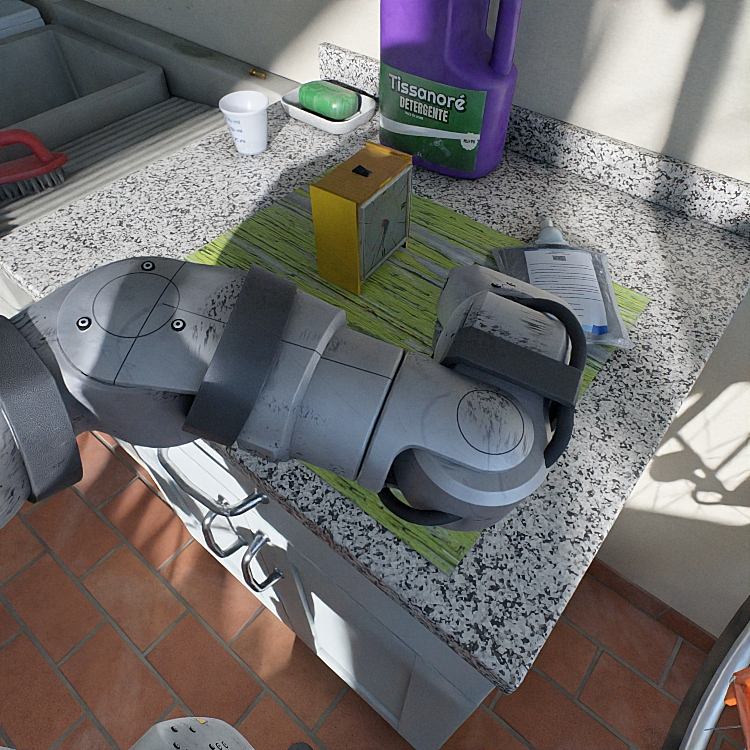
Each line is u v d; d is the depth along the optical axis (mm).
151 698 1108
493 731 1071
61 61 1200
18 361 192
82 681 1128
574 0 584
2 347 193
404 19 580
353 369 203
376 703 958
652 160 613
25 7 1211
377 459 200
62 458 204
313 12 812
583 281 510
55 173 828
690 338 506
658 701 1102
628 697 1106
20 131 772
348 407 199
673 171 606
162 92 1034
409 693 677
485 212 632
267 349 195
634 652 1159
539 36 629
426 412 198
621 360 489
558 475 417
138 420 215
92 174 842
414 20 574
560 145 671
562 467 421
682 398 463
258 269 216
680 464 887
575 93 642
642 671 1136
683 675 1131
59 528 1338
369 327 515
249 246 592
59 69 1205
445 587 364
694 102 570
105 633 1186
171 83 1050
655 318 523
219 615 1209
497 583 366
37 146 786
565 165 682
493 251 578
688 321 520
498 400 205
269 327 198
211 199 651
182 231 612
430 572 371
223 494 669
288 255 582
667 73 570
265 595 1022
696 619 1114
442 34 565
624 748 1052
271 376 197
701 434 824
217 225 618
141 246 595
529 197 651
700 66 548
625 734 1067
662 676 1132
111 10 1137
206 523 672
